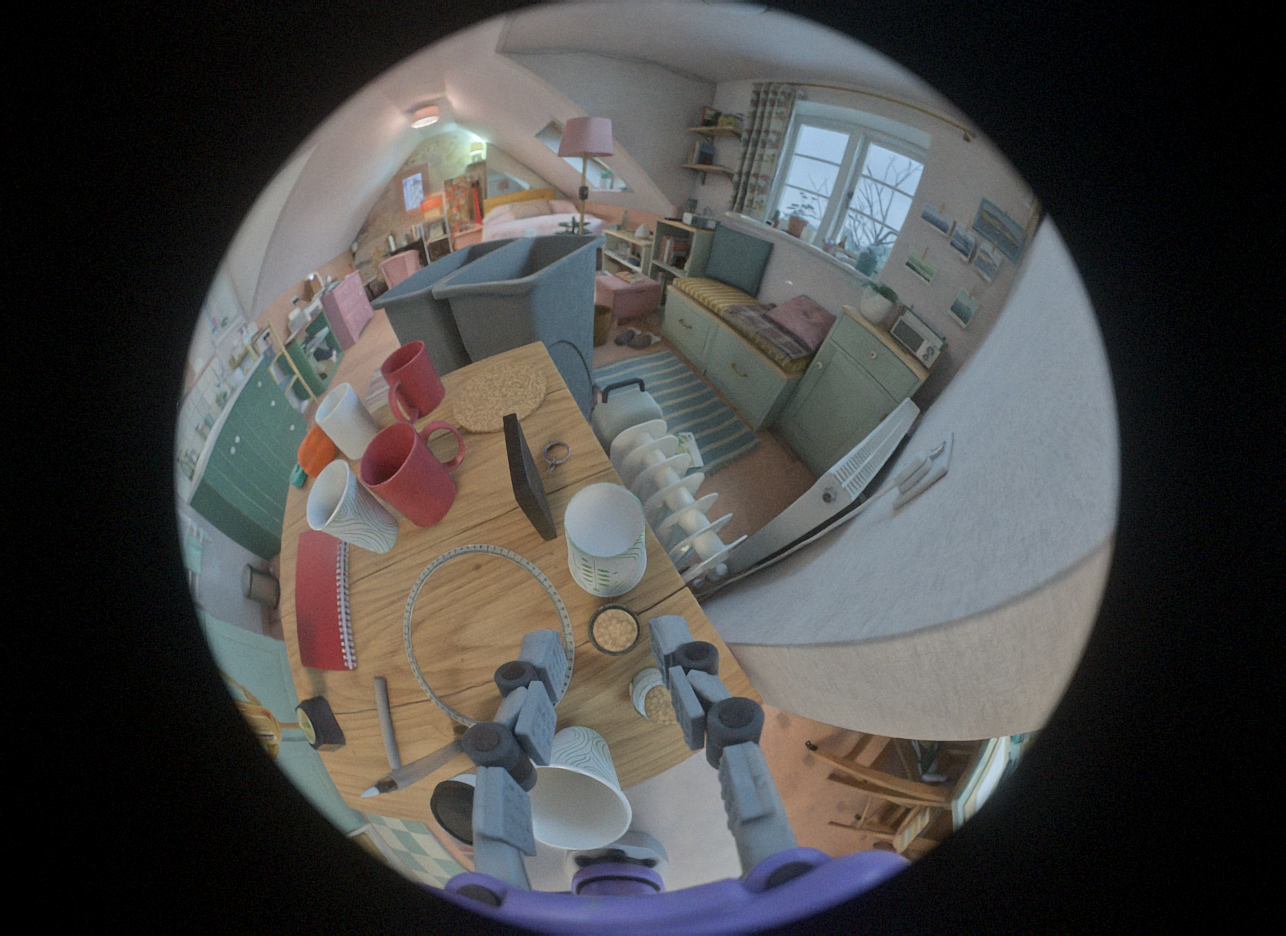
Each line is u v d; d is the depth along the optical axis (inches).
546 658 2.61
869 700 3.47
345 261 56.46
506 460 12.20
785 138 22.65
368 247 66.69
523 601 8.95
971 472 4.49
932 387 30.30
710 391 62.47
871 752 19.32
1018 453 2.21
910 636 2.66
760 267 51.71
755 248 48.70
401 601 7.63
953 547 3.30
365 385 53.16
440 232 90.12
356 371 56.64
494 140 52.58
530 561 9.85
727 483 49.22
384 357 61.08
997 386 5.15
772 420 57.10
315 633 4.46
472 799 2.09
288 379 29.32
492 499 11.02
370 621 6.58
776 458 54.24
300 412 36.87
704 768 8.67
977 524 2.86
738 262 53.24
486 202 88.28
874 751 19.25
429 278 21.12
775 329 46.08
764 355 46.71
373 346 65.11
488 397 13.96
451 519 10.15
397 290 17.15
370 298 93.38
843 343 35.61
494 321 17.96
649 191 55.99
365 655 5.59
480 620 8.18
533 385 14.82
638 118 29.38
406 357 11.75
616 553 6.52
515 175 84.54
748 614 13.10
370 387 52.62
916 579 3.87
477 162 67.14
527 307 17.42
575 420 14.04
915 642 2.53
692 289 55.89
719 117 25.93
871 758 18.38
